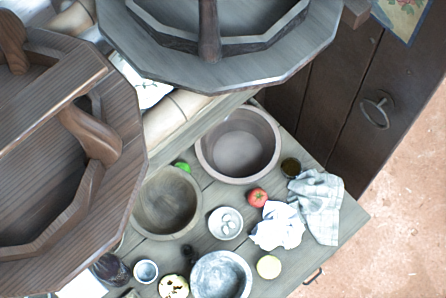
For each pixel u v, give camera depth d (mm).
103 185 787
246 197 1775
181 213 1741
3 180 790
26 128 536
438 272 2298
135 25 871
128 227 1746
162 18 874
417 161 2461
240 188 1784
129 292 1658
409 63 1220
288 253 1716
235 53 845
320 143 1965
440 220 2372
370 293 2276
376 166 1735
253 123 1803
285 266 1703
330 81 1585
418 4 1050
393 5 1115
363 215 1752
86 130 673
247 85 839
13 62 825
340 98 1611
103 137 698
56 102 544
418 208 2391
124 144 806
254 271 1699
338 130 1775
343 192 1775
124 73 1136
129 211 782
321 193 1753
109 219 771
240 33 864
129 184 787
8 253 723
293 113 1967
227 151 1814
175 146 1468
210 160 1786
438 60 1128
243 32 864
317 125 1876
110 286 1686
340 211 1757
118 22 873
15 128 536
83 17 913
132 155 801
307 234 1735
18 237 762
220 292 1642
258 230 1681
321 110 1769
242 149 1816
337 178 1798
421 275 2296
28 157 801
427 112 2538
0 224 769
